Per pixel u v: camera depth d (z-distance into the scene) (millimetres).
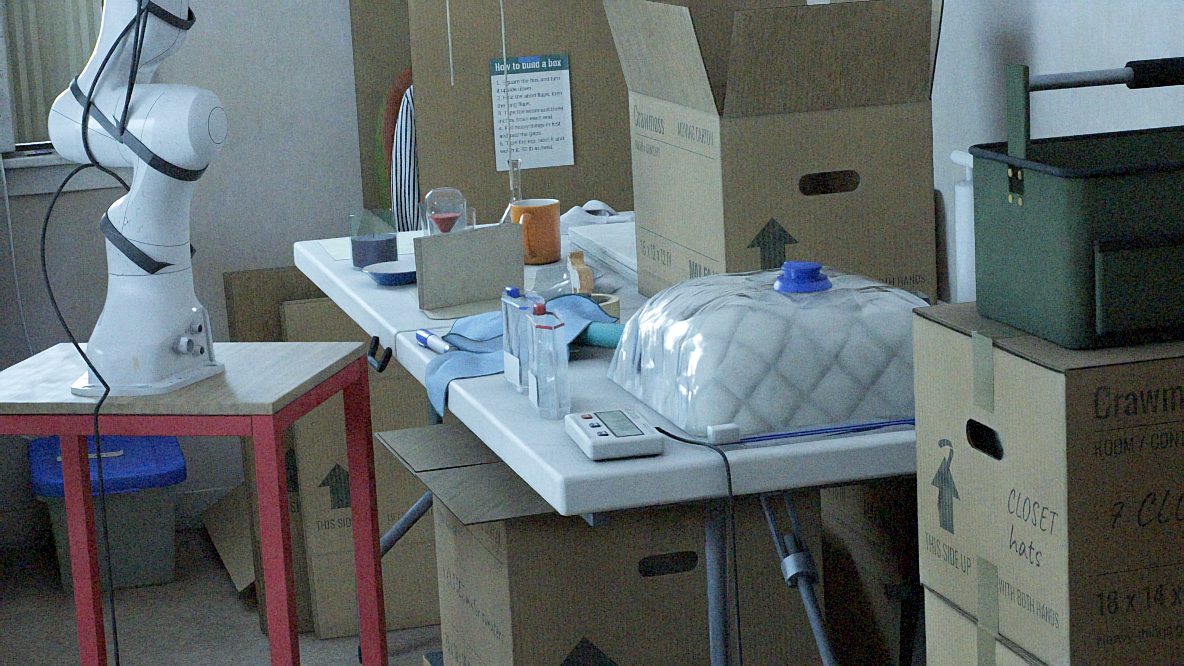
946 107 3883
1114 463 2438
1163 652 2487
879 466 2911
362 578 3691
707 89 3442
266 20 5407
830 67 3451
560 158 4941
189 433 3325
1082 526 2439
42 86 5415
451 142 4881
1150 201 2472
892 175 3521
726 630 3009
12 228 5343
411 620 4774
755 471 2872
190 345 3444
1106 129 3379
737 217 3468
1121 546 2455
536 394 3102
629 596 3597
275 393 3342
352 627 4747
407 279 4041
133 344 3392
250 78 5419
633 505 2842
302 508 4766
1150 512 2457
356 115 5492
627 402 3159
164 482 5061
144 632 4838
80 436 3757
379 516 4773
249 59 5412
